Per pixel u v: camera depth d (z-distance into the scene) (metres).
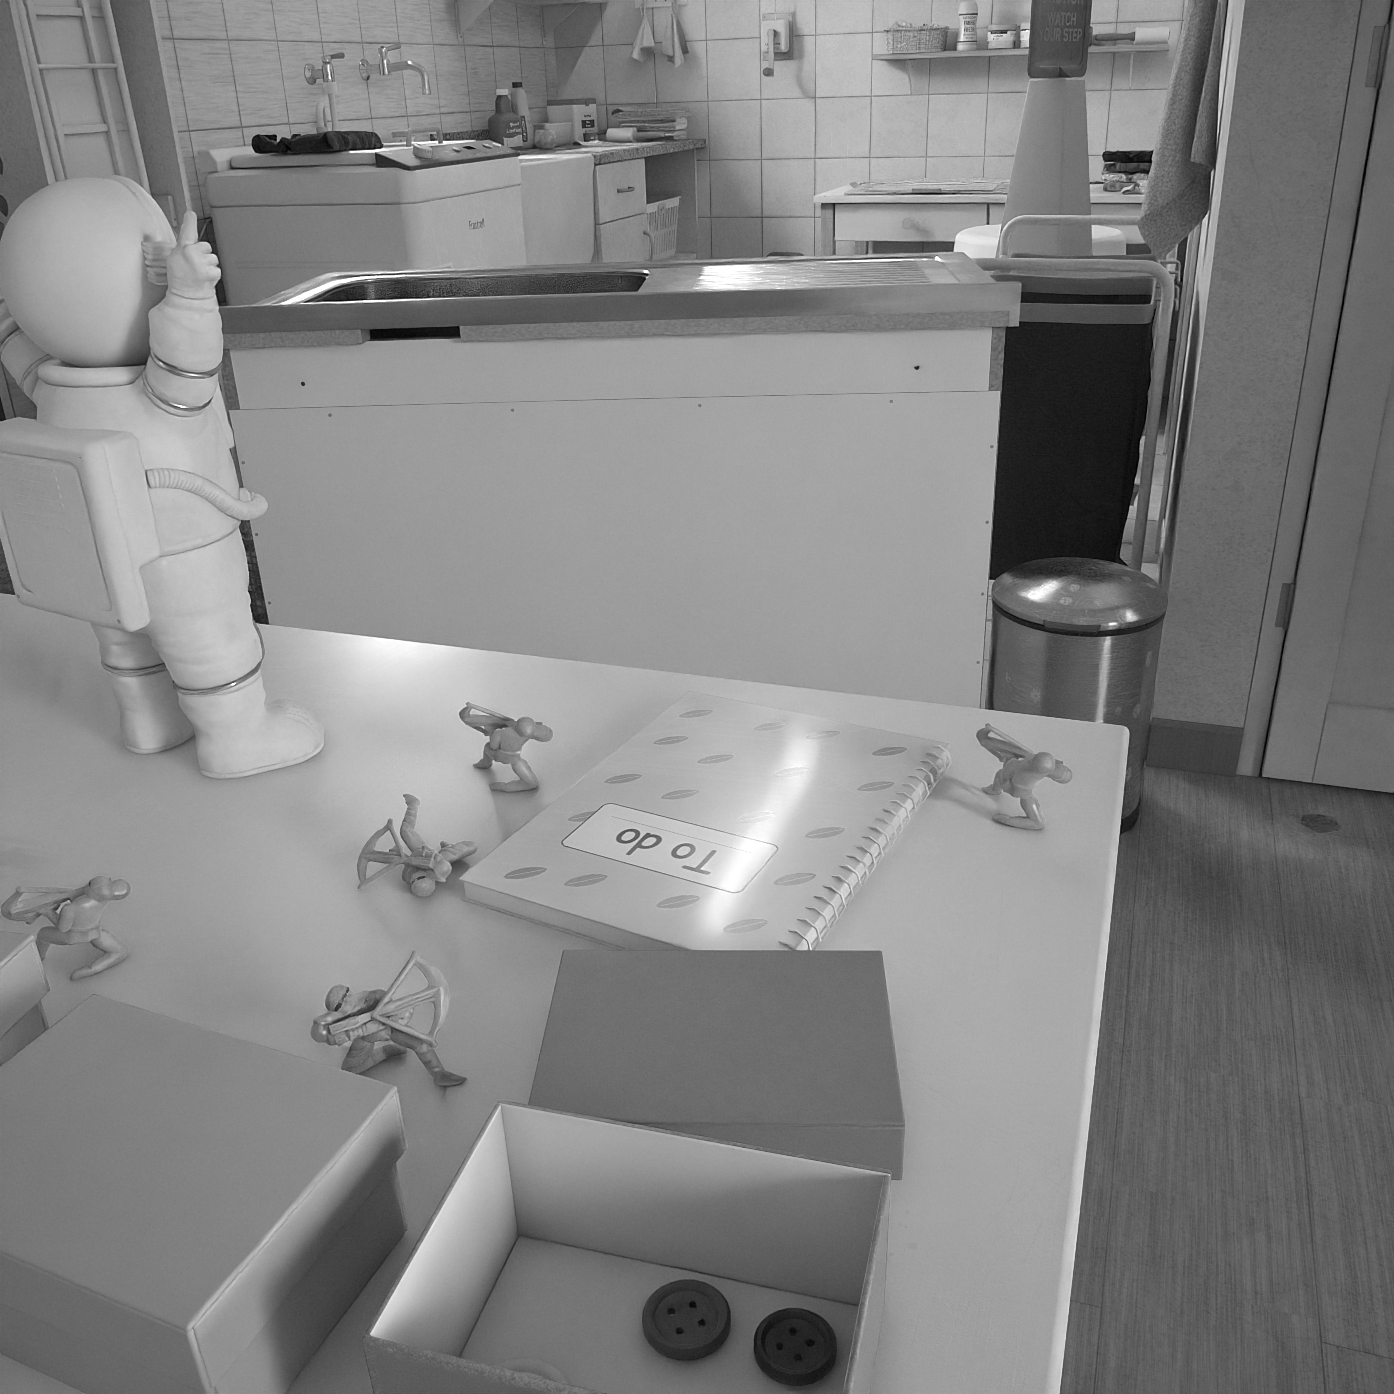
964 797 0.596
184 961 0.502
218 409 0.613
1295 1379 1.111
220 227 2.971
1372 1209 1.276
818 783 0.591
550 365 1.579
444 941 0.509
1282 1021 1.537
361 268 2.892
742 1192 0.342
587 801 0.583
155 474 0.561
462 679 0.736
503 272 1.947
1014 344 2.128
